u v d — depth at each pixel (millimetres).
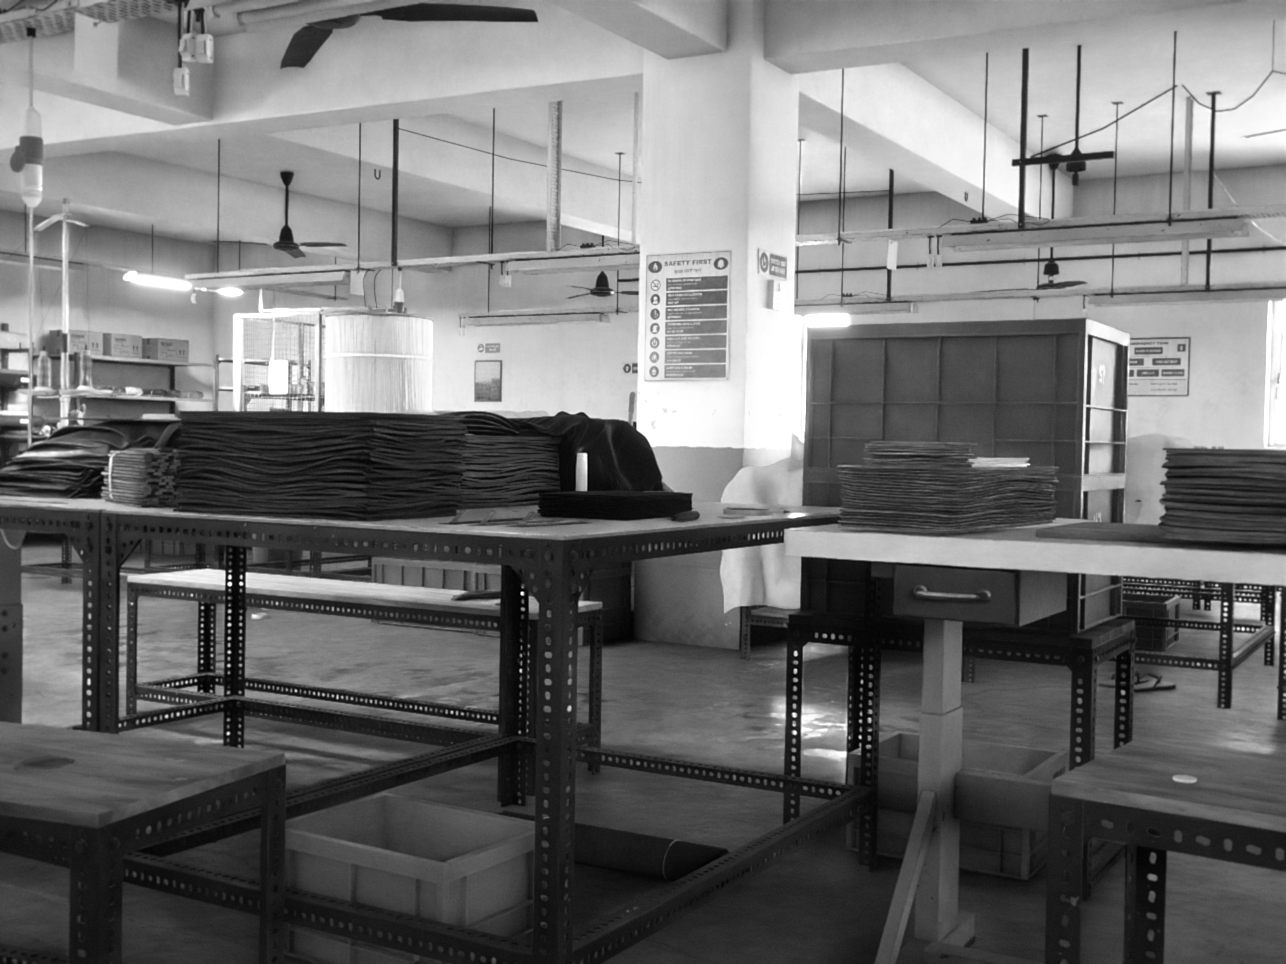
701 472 6348
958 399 2972
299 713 4000
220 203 11939
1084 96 8744
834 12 6130
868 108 7683
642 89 6862
